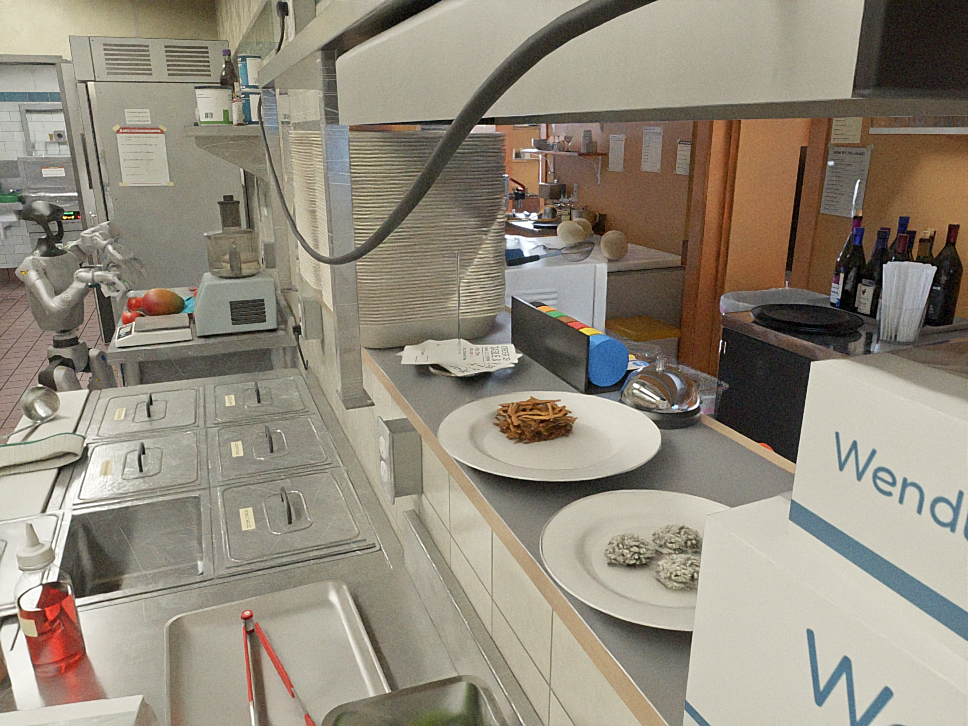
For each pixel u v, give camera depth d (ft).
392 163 2.925
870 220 8.873
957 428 0.688
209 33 17.372
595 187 17.464
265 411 5.925
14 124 24.899
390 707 2.432
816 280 9.783
